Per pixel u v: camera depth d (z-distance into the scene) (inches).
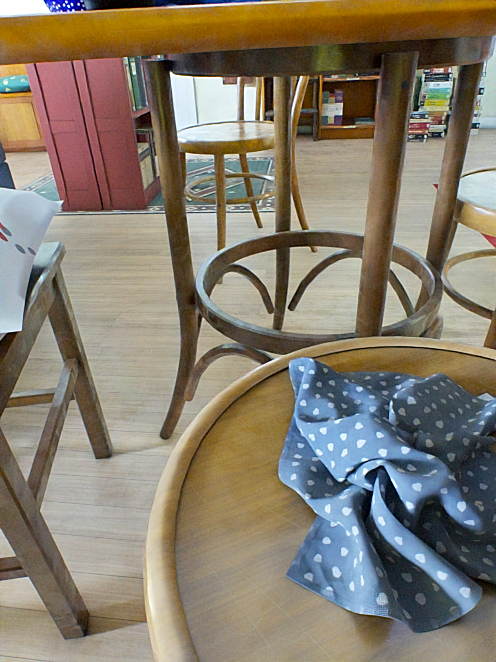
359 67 18.54
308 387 14.92
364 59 18.39
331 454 12.16
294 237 40.21
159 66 24.09
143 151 90.56
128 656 24.95
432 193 92.45
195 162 124.91
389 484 10.64
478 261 64.88
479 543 10.60
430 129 139.58
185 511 11.98
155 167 98.85
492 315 33.18
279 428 14.39
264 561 10.69
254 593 10.09
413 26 12.86
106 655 25.04
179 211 28.46
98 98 81.24
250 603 9.92
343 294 58.53
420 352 17.37
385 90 18.17
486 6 12.71
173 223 28.79
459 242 70.88
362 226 78.51
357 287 59.95
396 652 9.02
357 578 9.80
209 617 9.72
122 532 31.43
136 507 33.10
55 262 26.58
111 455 37.23
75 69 78.83
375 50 18.25
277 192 38.82
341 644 9.15
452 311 53.83
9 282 17.28
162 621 9.55
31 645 25.62
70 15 11.22
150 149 95.65
